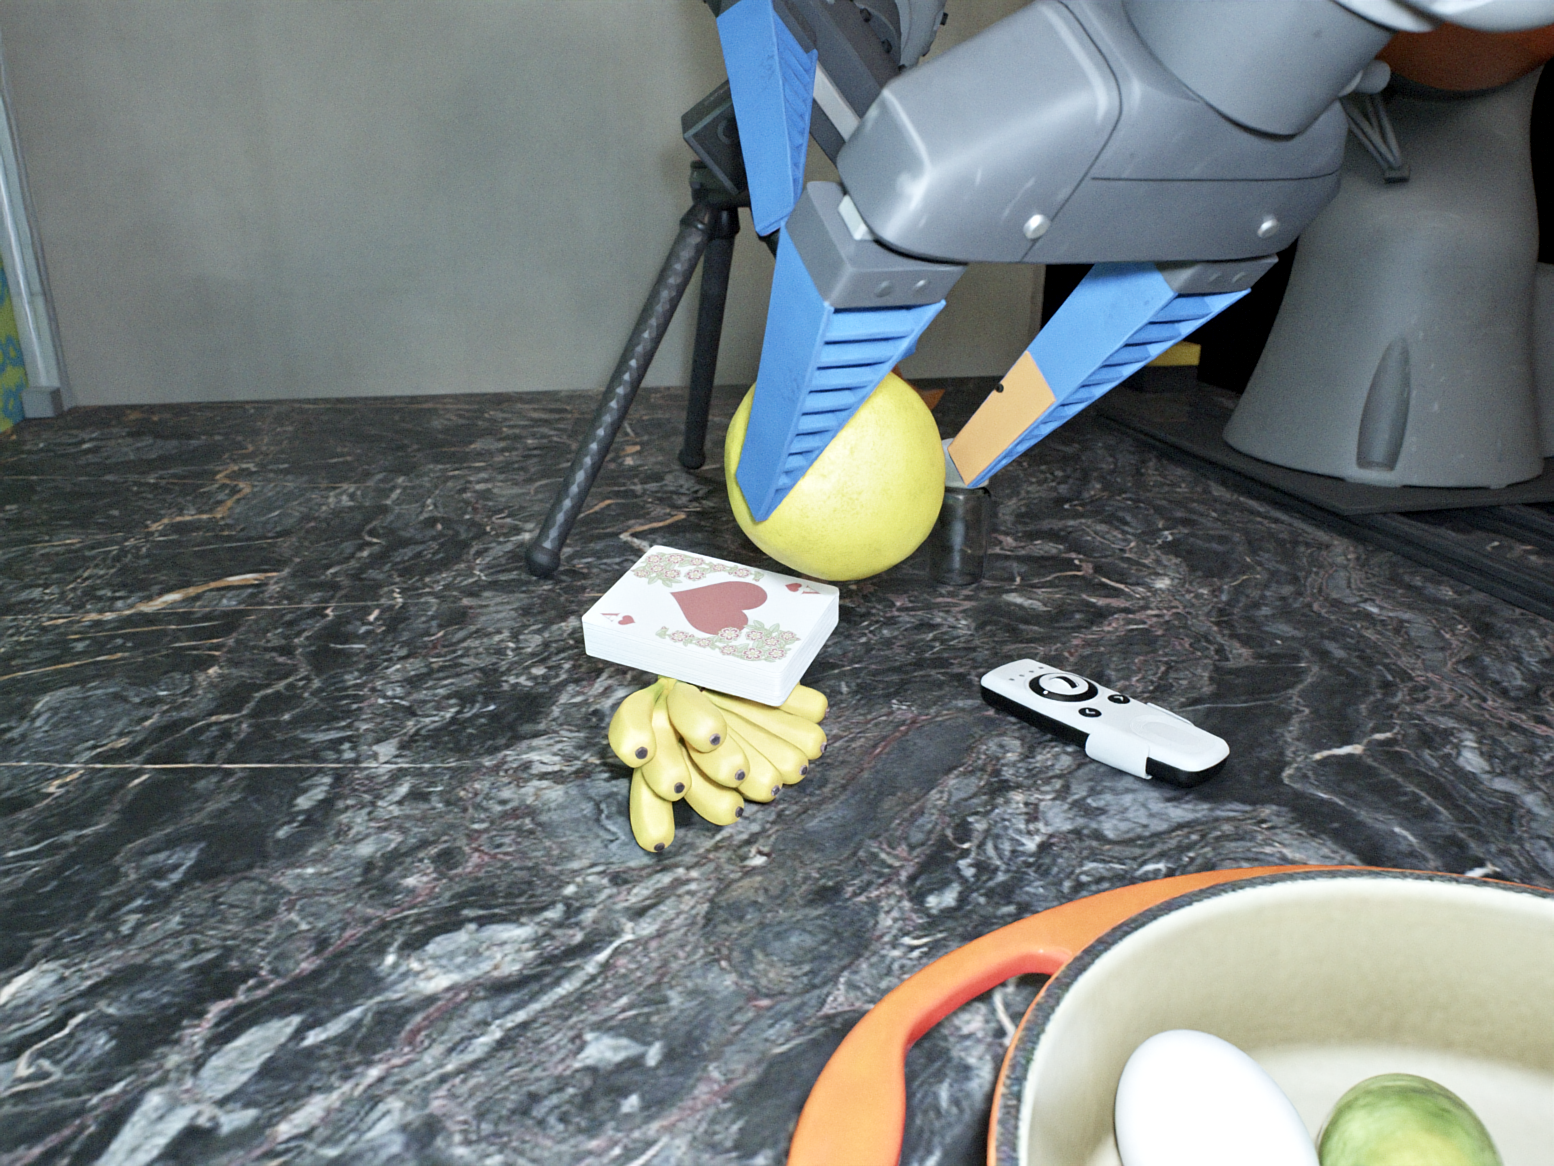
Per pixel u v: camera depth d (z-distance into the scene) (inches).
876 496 14.42
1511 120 34.70
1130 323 13.33
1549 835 18.42
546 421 46.00
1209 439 39.90
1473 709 22.67
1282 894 12.81
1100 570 30.09
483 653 24.57
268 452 40.67
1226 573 30.00
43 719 21.47
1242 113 9.44
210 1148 12.30
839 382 11.65
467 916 16.09
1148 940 12.07
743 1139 12.50
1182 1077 10.99
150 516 33.41
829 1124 10.25
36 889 16.55
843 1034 14.02
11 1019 14.07
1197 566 30.49
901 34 22.60
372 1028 14.01
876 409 14.28
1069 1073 11.10
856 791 19.41
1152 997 12.25
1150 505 35.87
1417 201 33.65
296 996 14.52
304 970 14.99
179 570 29.16
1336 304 35.09
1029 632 26.07
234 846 17.63
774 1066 13.51
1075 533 33.06
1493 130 34.59
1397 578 29.82
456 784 19.45
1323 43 8.92
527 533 32.38
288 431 43.76
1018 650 25.10
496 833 18.07
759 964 15.22
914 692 23.05
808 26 19.04
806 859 17.51
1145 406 50.44
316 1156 12.22
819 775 19.90
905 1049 11.23
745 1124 12.70
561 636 25.49
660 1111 12.85
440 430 44.26
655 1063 13.53
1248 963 12.85
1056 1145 10.82
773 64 17.64
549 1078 13.29
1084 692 21.35
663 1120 12.74
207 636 25.23
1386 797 19.46
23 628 25.51
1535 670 24.47
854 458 14.12
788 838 18.05
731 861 17.44
